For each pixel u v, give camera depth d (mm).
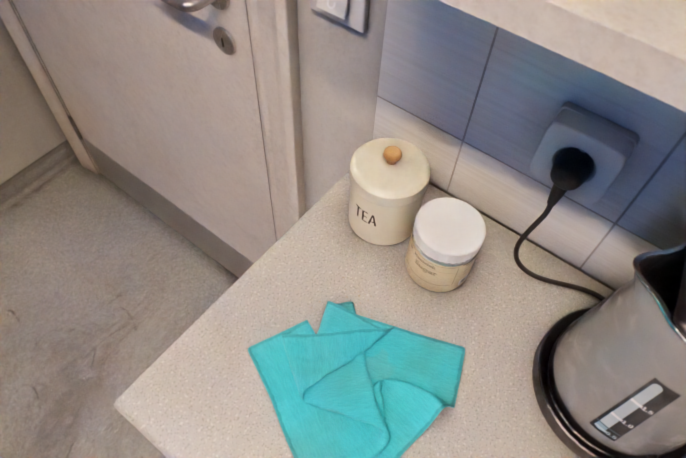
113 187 1840
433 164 706
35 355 1478
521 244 679
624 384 444
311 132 858
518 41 507
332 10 619
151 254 1688
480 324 611
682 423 432
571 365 511
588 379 485
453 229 579
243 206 1234
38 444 1340
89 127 1588
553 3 256
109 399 1416
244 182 1141
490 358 587
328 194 714
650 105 466
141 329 1538
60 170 1876
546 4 258
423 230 576
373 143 623
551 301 632
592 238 614
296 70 762
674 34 245
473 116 606
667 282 501
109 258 1673
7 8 1333
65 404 1403
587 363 485
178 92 1054
